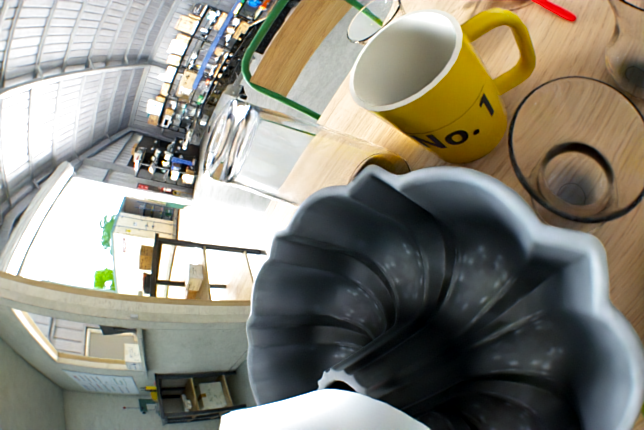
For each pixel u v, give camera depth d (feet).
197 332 4.563
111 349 8.255
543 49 0.372
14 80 4.541
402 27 0.410
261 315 0.654
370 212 0.525
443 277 0.551
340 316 0.740
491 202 0.269
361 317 0.714
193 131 10.544
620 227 0.246
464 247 0.485
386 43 0.459
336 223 0.582
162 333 4.115
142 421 6.221
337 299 0.761
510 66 0.458
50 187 10.376
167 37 19.377
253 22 8.888
